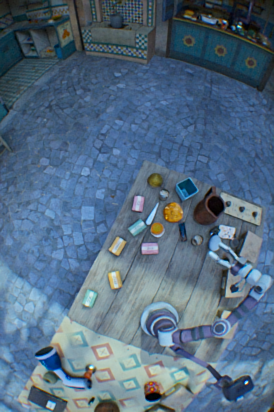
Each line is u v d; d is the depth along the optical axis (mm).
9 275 1418
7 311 1217
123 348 584
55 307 1283
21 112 2547
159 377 472
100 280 772
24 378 797
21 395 343
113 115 2353
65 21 2727
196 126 2206
